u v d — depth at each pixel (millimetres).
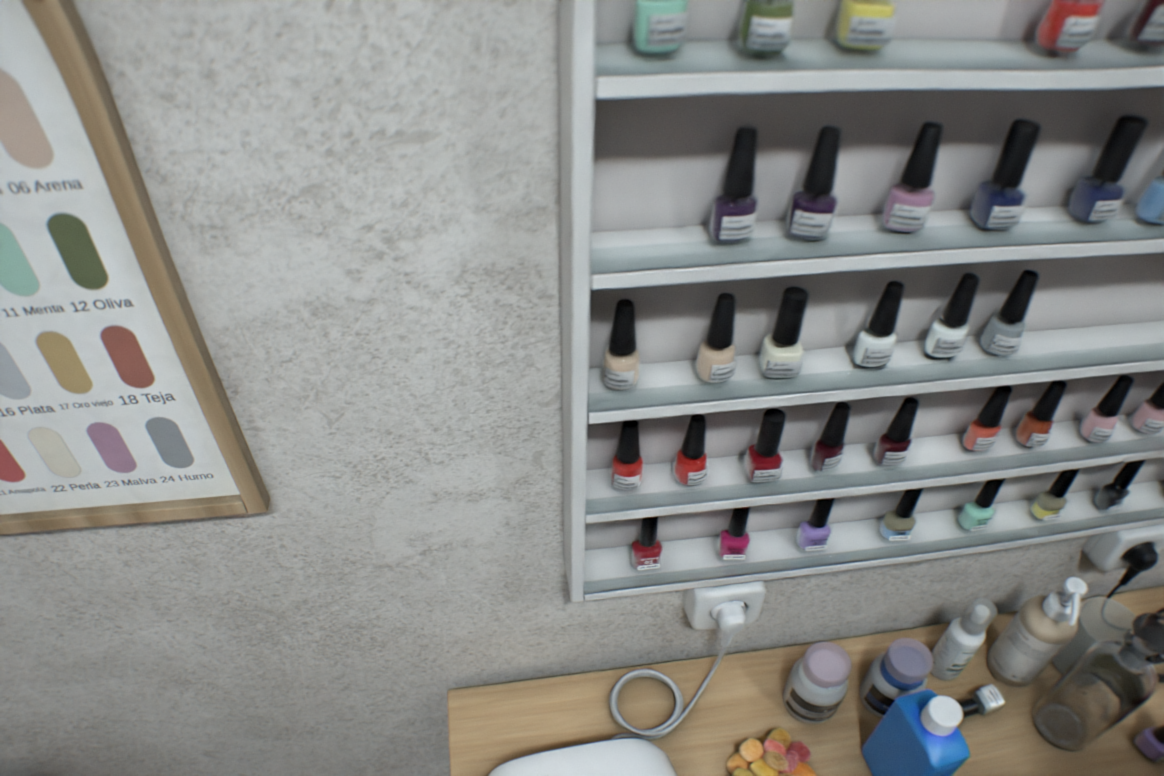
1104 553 911
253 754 1014
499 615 853
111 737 935
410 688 939
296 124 452
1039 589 1009
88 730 915
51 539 667
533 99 463
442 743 1061
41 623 751
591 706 908
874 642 973
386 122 460
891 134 506
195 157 456
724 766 857
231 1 399
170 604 756
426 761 1097
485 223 516
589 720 895
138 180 451
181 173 461
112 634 780
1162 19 442
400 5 415
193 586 741
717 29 443
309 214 493
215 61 419
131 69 414
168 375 554
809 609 945
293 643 834
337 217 497
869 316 616
